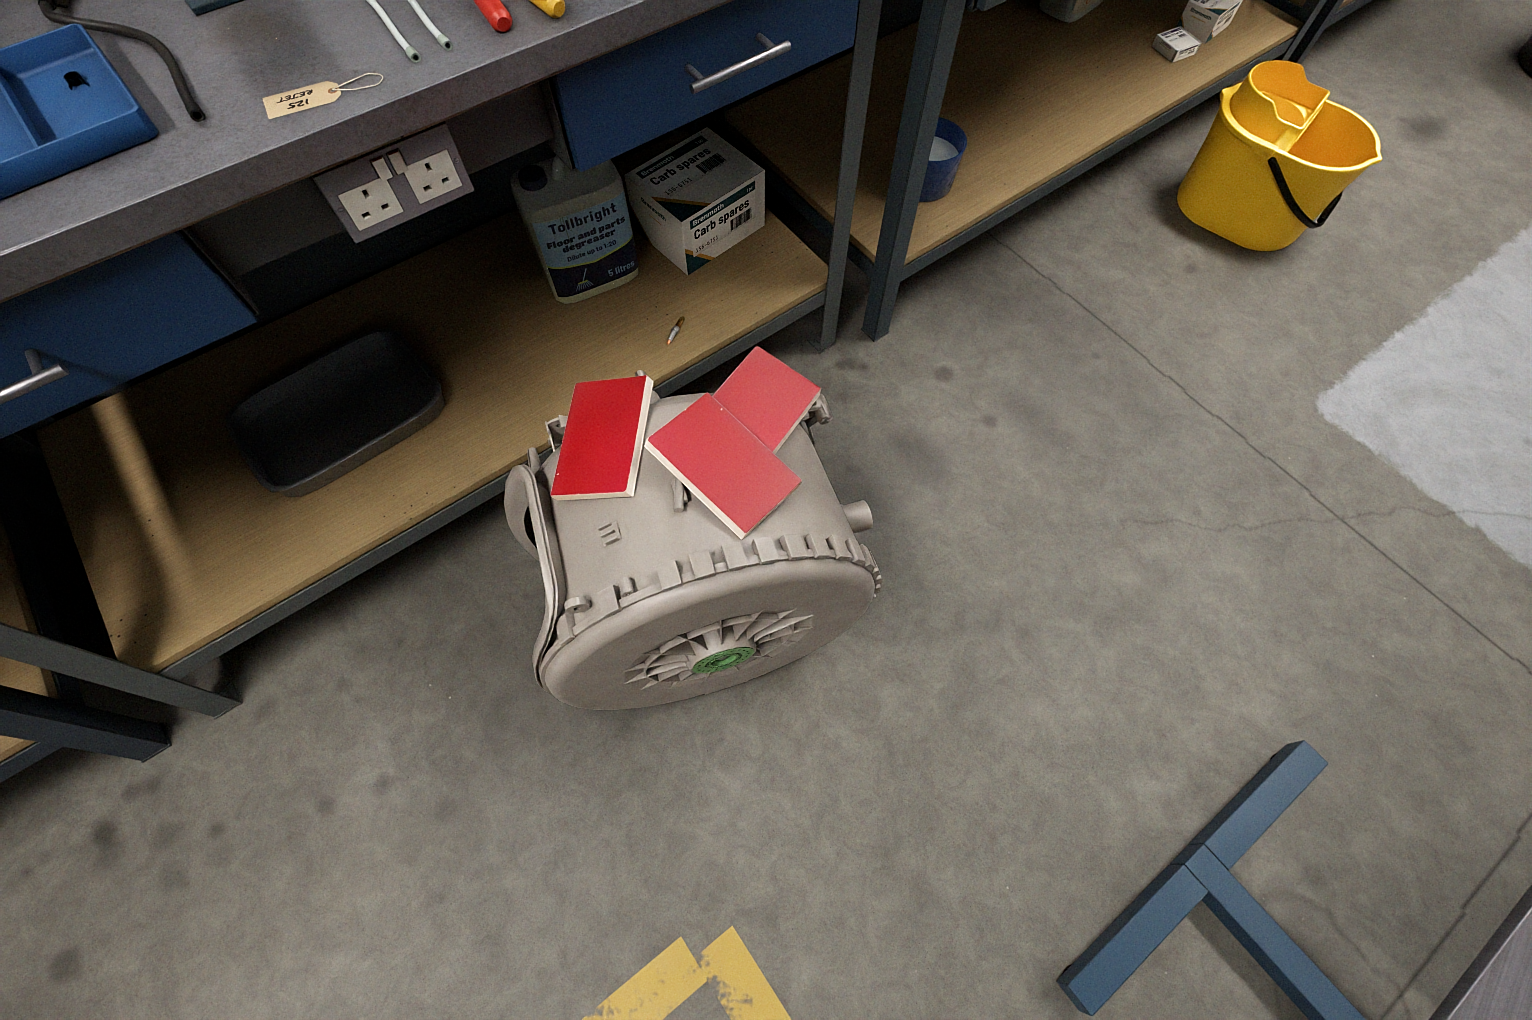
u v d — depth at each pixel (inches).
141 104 27.79
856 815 49.50
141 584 47.37
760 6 35.75
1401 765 51.35
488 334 56.95
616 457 37.90
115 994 44.62
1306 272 72.40
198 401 53.84
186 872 47.62
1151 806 49.95
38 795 49.65
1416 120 83.01
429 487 50.78
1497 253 73.76
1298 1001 43.93
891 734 51.93
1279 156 65.44
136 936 45.99
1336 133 69.49
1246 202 70.40
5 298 25.31
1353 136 68.33
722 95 38.25
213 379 54.75
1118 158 79.76
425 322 57.42
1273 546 58.88
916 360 67.04
